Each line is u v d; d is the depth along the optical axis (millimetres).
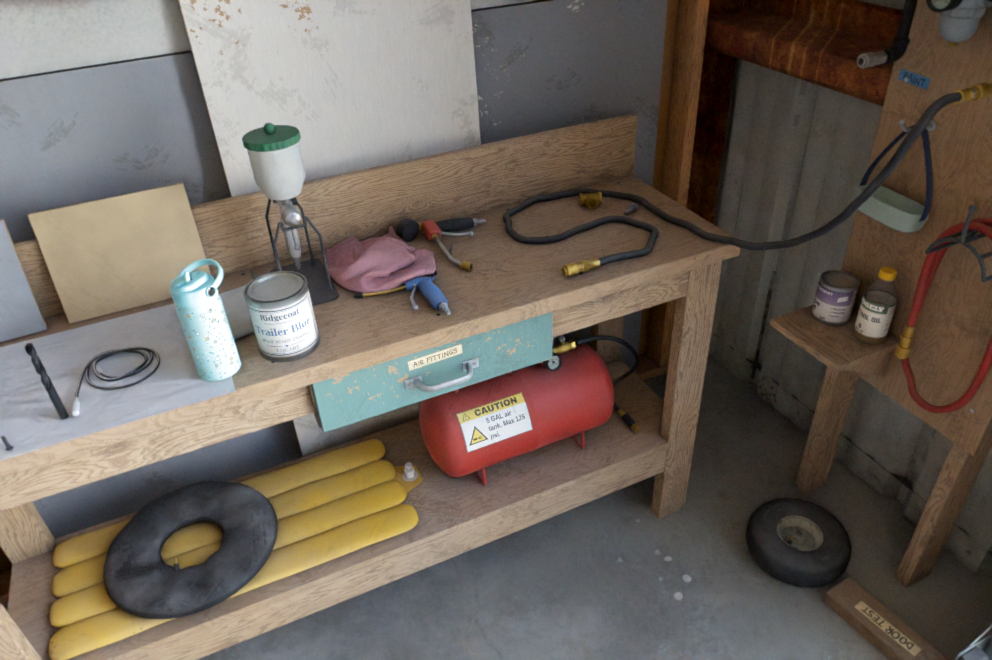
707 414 2421
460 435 1668
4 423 1177
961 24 1230
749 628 1775
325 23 1470
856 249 1674
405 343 1329
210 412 1227
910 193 1505
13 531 1617
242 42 1422
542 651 1750
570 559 1967
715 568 1923
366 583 1669
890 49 1359
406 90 1607
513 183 1750
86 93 1393
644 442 1901
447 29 1581
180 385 1241
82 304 1413
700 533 2020
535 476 1819
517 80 1767
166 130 1488
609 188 1833
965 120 1354
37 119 1379
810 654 1712
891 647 1677
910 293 1572
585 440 1917
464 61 1632
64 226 1363
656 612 1824
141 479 1886
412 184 1637
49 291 1418
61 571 1619
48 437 1145
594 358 1814
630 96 1930
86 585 1585
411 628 1816
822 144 1938
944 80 1370
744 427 2361
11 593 1591
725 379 2567
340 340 1333
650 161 2071
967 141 1362
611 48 1832
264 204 1515
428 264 1503
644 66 1901
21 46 1309
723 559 1945
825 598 1815
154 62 1416
